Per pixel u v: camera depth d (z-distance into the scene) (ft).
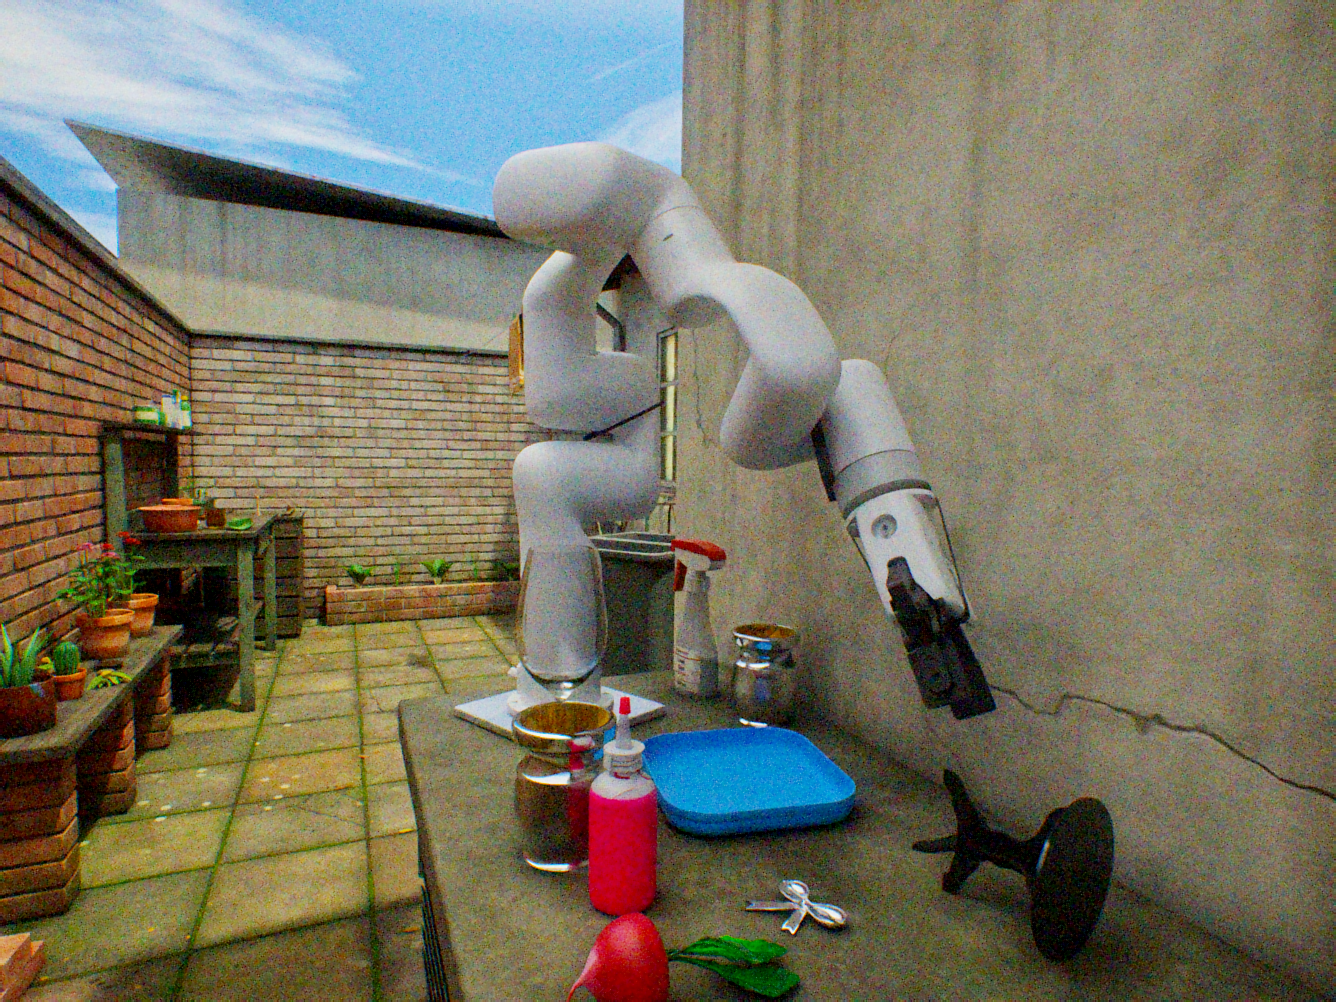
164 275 19.234
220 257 19.699
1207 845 1.624
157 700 9.552
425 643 15.324
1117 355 1.797
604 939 1.334
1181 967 1.492
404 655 14.353
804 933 1.583
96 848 7.201
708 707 3.027
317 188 20.367
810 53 2.948
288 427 17.046
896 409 2.080
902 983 1.435
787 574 3.152
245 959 5.644
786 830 2.024
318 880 6.706
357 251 21.001
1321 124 1.418
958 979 1.448
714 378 3.747
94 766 7.743
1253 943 1.544
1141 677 1.754
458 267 22.115
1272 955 1.512
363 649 14.752
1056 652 1.963
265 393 16.840
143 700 9.491
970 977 1.454
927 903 1.697
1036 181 2.000
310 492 17.327
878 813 2.130
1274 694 1.503
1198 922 1.643
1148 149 1.722
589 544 2.787
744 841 1.963
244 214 19.852
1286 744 1.485
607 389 2.765
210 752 9.552
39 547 8.078
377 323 21.331
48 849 6.069
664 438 17.836
